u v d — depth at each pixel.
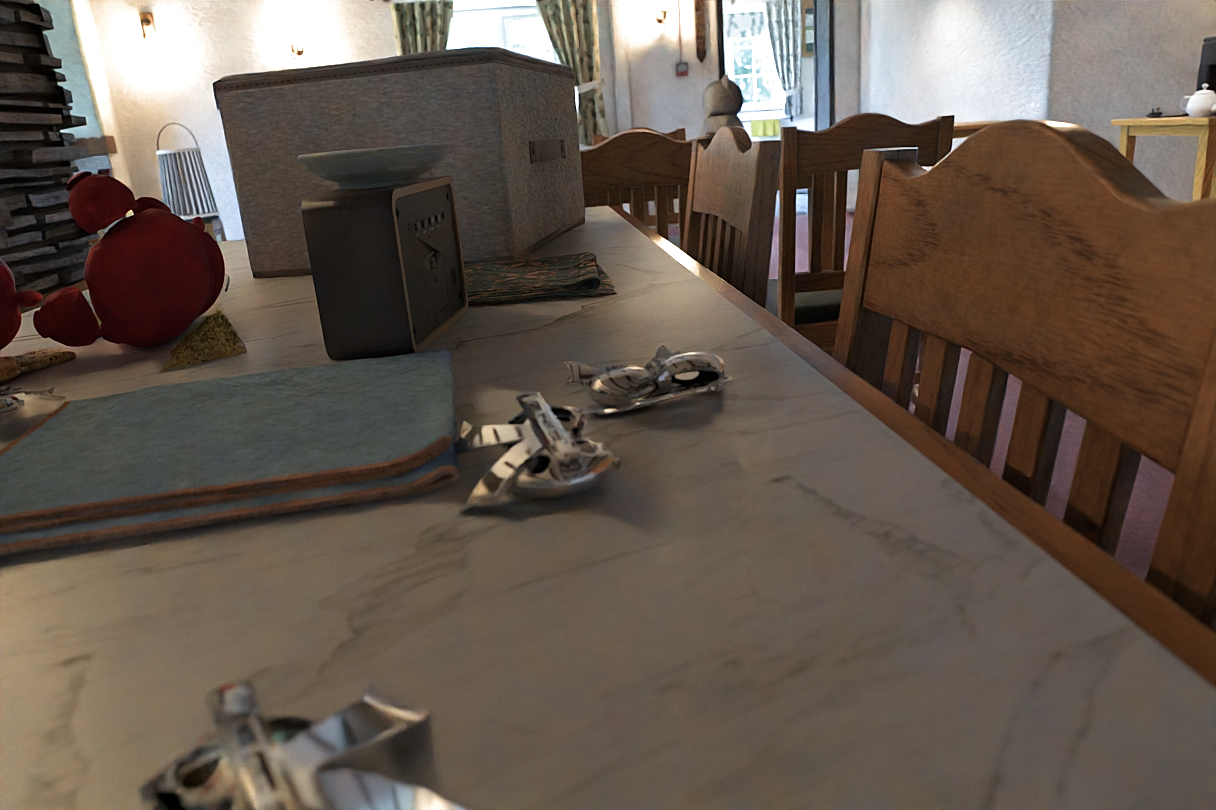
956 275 0.441
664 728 0.188
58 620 0.253
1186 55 4.804
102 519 0.312
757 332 0.524
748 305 0.613
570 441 0.322
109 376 0.546
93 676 0.223
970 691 0.192
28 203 1.805
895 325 0.527
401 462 0.332
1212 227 0.274
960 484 0.303
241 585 0.266
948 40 5.798
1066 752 0.172
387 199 0.496
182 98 6.686
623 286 0.707
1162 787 0.161
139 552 0.294
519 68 0.895
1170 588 0.283
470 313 0.648
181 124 6.741
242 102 0.868
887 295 0.526
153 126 6.722
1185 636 0.209
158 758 0.191
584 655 0.217
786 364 0.453
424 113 0.840
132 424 0.411
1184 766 0.165
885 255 0.530
